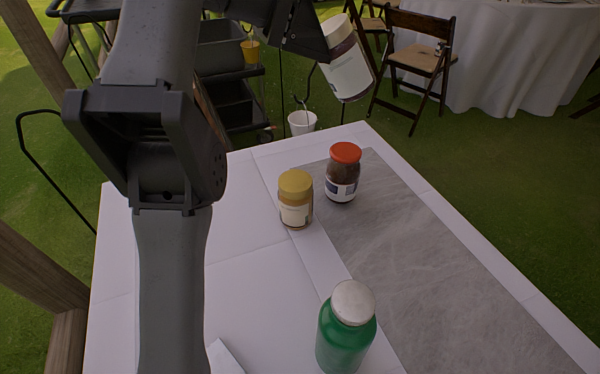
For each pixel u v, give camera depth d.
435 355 0.456
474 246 0.601
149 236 0.259
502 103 2.244
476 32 2.032
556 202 1.682
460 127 2.225
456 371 0.441
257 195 0.704
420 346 0.465
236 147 2.053
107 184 0.731
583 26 1.913
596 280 1.342
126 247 0.600
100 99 0.206
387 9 1.811
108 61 0.214
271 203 0.685
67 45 1.467
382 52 3.285
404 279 0.547
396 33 2.819
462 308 0.508
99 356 0.459
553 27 1.877
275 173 0.759
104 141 0.243
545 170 1.877
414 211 0.664
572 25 1.900
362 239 0.610
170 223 0.257
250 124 1.898
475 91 2.284
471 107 2.434
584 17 1.870
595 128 2.213
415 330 0.483
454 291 0.530
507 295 0.524
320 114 2.360
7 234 0.700
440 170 1.878
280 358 0.456
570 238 1.506
